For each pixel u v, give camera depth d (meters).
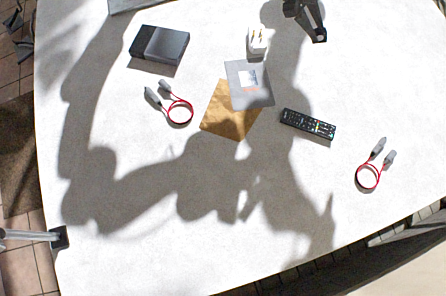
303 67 0.908
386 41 0.952
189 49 0.929
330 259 1.432
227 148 0.824
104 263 0.723
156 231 0.752
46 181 0.792
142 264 0.724
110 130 0.841
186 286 0.708
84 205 0.771
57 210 0.765
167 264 0.725
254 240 0.746
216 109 0.858
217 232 0.752
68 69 0.912
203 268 0.723
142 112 0.859
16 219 1.484
